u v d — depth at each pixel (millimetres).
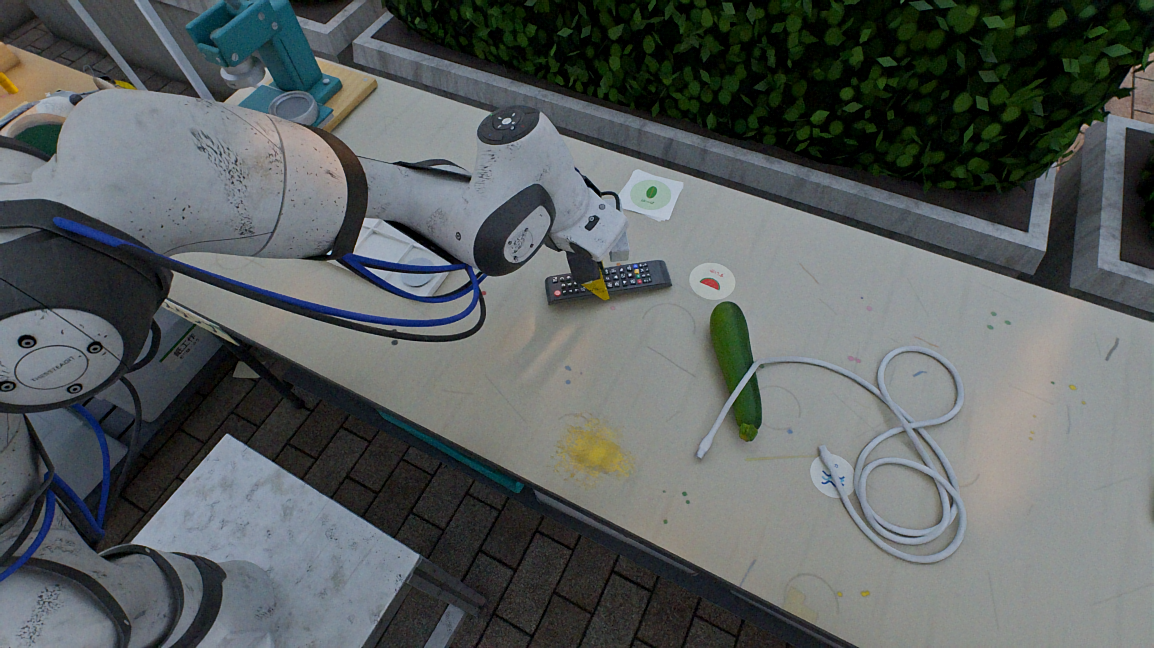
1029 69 1015
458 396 812
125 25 2208
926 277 882
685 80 1332
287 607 795
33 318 307
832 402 784
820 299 870
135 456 1407
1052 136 1080
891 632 641
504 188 603
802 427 768
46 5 2377
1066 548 678
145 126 354
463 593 1107
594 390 808
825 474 734
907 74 1079
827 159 1326
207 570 700
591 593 1314
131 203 357
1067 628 636
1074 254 1251
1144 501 701
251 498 876
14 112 1061
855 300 866
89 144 345
